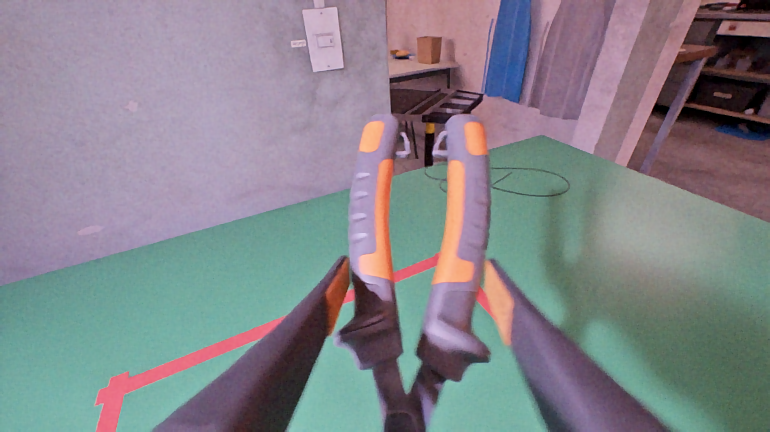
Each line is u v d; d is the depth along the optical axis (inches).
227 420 2.32
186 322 18.42
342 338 4.74
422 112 57.88
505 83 73.20
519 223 24.30
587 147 54.74
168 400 14.81
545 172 30.61
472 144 5.82
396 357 4.67
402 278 20.29
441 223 24.85
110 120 23.42
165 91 23.94
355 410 13.99
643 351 15.46
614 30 45.81
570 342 3.10
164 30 22.11
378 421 13.58
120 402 14.84
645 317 16.99
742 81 110.71
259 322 18.13
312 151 31.63
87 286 21.31
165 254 23.62
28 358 17.05
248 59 25.18
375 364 4.61
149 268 22.44
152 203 27.68
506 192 28.04
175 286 20.85
